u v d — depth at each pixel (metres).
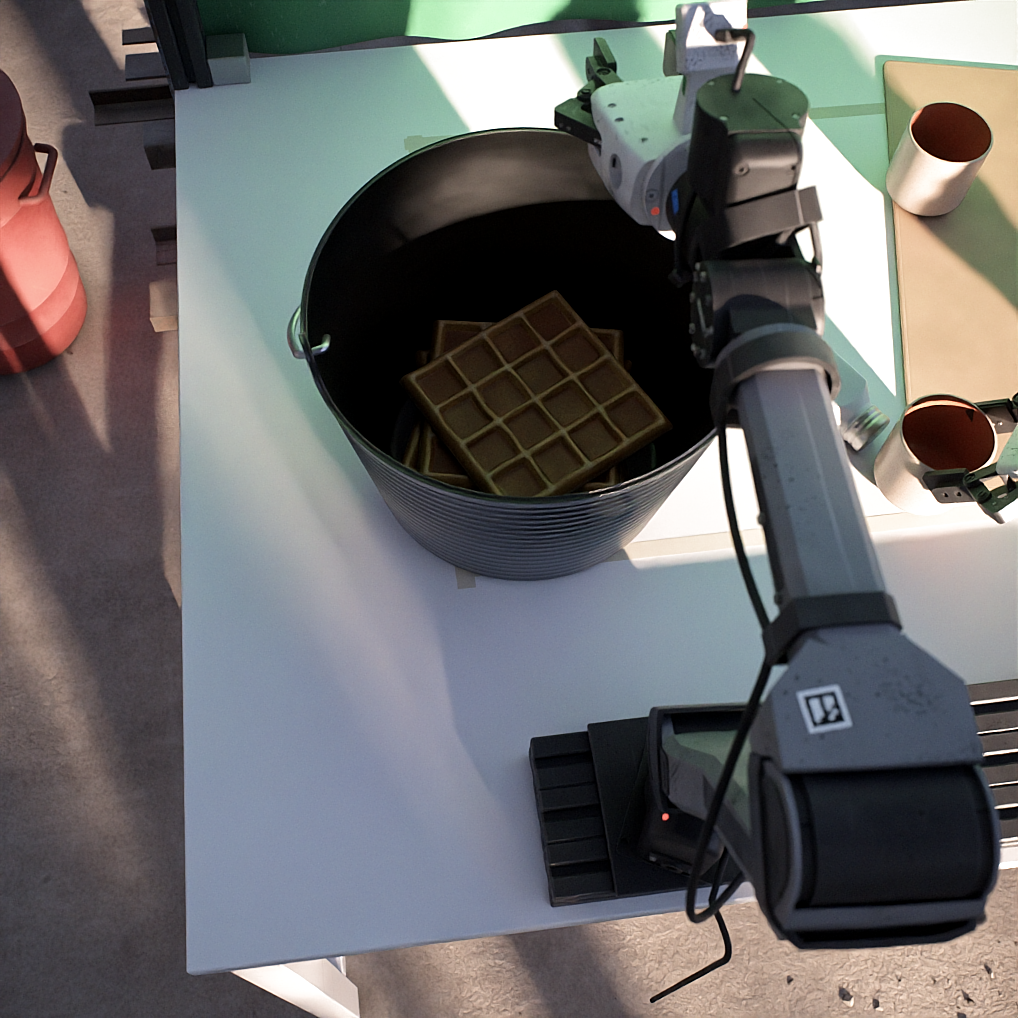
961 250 1.160
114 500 2.009
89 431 2.068
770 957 1.699
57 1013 1.654
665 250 0.963
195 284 1.134
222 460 1.050
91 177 2.321
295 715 0.948
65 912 1.713
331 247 0.890
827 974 1.690
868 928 0.497
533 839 0.907
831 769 0.466
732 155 0.592
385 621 0.984
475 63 1.268
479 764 0.932
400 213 0.942
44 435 2.063
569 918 0.882
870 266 1.155
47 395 2.099
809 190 0.598
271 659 0.968
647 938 1.709
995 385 1.091
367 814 0.914
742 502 1.038
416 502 0.855
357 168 1.201
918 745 0.469
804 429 0.557
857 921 0.473
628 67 1.268
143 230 2.265
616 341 1.022
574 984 1.680
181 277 1.138
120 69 2.450
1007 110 1.243
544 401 0.986
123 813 1.777
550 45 1.281
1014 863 0.905
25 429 2.068
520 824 0.912
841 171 1.208
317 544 1.015
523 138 0.930
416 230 0.965
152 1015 1.654
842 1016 1.666
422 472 0.970
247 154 1.207
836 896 0.461
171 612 1.921
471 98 1.245
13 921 1.707
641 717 0.904
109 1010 1.656
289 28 1.241
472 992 1.673
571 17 1.297
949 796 0.461
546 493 0.944
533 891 0.890
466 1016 1.659
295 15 1.228
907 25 1.302
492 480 0.951
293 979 1.080
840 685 0.480
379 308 0.985
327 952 0.869
